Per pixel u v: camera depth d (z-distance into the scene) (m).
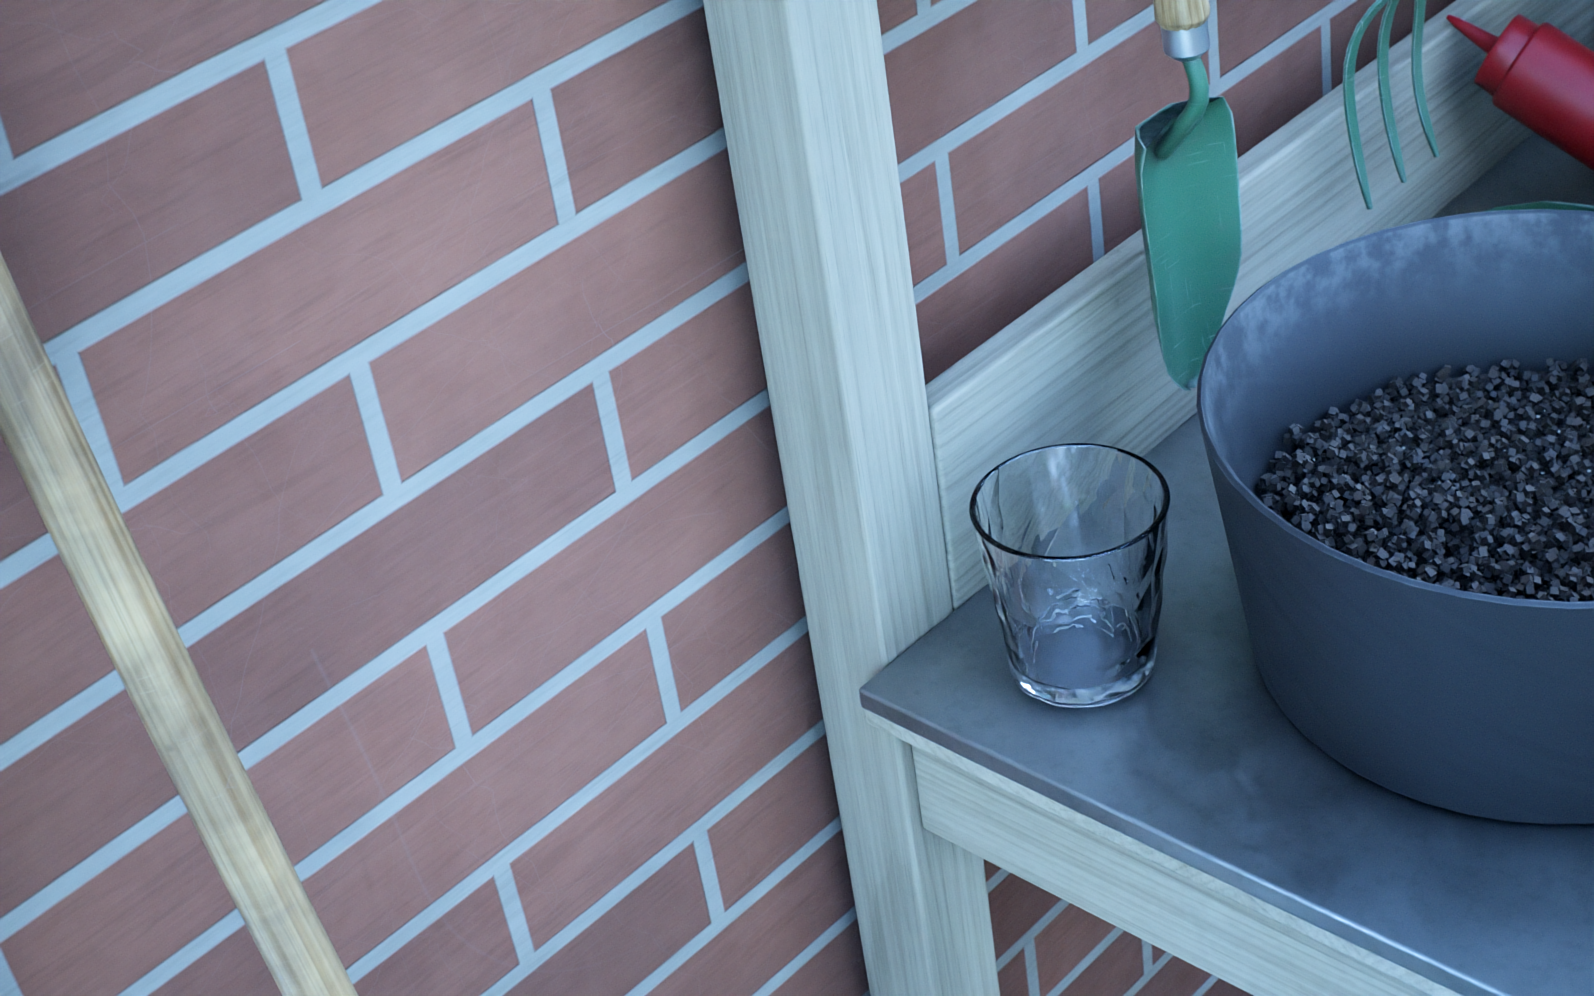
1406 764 0.955
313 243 0.857
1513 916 0.910
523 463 0.971
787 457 1.061
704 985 1.175
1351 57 1.196
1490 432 1.082
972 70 1.110
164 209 0.804
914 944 1.201
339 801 0.951
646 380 1.011
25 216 0.763
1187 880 1.029
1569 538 1.000
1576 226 1.089
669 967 1.149
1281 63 1.313
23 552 0.802
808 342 1.008
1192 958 1.056
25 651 0.815
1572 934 0.898
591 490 1.006
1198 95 1.054
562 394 0.976
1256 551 0.957
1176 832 0.975
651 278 0.994
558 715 1.034
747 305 1.044
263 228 0.838
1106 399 1.159
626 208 0.970
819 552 1.081
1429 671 0.908
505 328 0.941
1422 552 0.992
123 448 0.821
